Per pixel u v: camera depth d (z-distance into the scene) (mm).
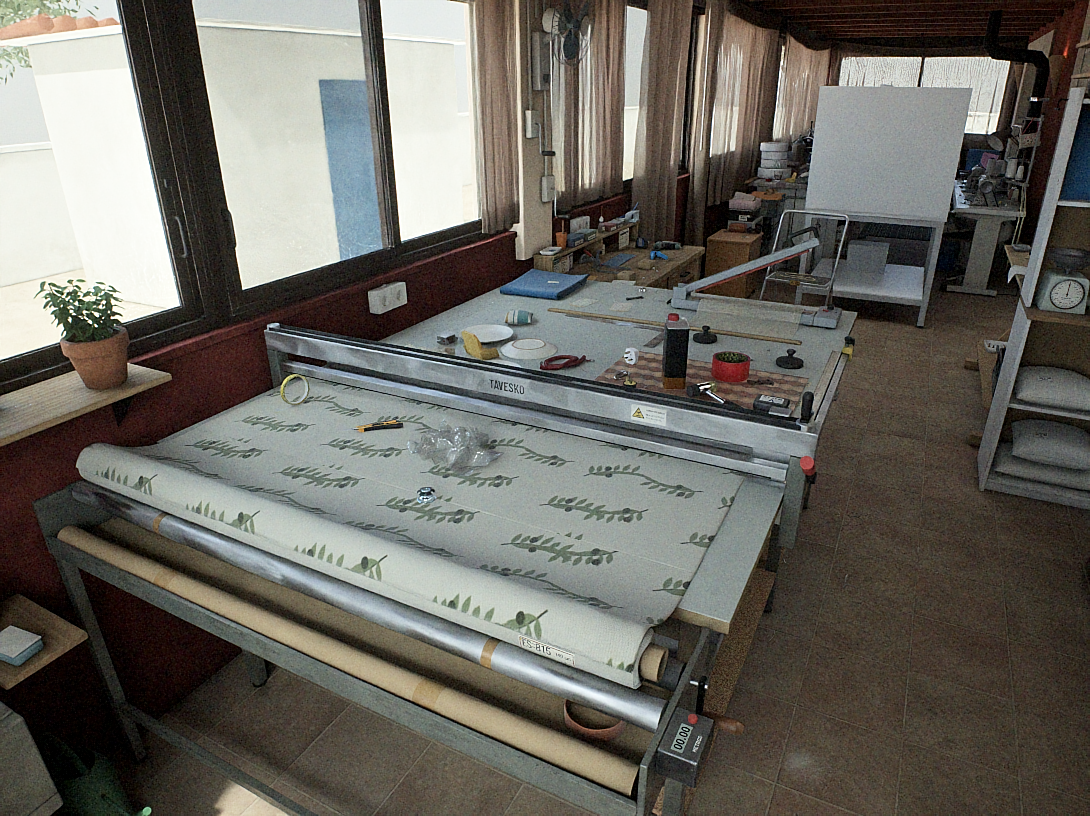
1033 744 1973
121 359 1608
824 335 2585
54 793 1415
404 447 1794
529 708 1207
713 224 6664
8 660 1425
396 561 1234
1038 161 6729
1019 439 3176
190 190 1919
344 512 1492
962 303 6121
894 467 3468
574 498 1563
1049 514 3062
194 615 1401
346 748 2004
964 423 3915
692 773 963
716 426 1566
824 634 2409
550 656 1118
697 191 5561
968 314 5820
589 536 1430
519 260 3533
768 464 1556
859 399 4232
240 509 1397
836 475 3404
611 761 1047
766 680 2225
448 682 1263
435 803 1845
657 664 1052
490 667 1158
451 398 1905
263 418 1961
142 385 1630
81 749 1724
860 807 1813
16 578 1653
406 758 1973
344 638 1366
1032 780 1866
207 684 2223
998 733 2013
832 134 5235
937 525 3001
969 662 2273
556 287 3140
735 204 6365
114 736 1967
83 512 1688
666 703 1058
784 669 2266
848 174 5289
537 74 3195
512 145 3161
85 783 1638
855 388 4391
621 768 1036
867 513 3095
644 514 1502
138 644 1990
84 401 1540
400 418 1958
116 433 1820
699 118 5379
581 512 1511
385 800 1854
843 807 1815
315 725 2078
